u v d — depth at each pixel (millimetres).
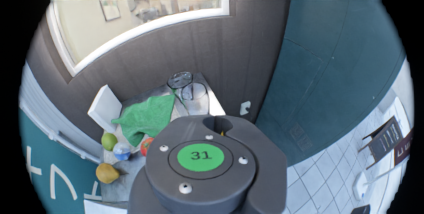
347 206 452
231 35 427
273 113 810
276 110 765
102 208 137
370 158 662
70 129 320
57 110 207
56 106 195
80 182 211
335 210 513
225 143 53
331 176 807
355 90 218
